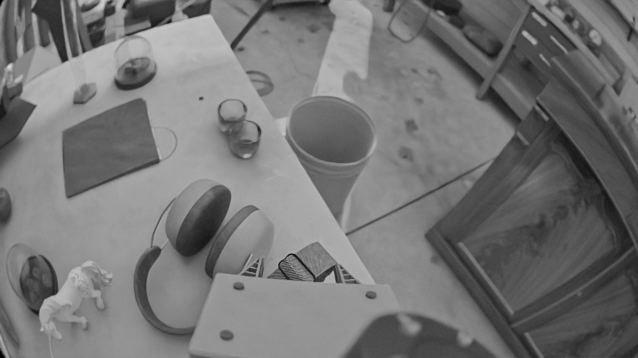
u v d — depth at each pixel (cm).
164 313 35.2
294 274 24.7
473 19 235.0
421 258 131.7
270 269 41.9
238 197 46.9
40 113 46.4
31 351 23.0
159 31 66.3
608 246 66.9
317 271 25.5
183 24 69.1
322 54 196.6
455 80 214.0
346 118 125.1
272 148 53.0
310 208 48.3
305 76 181.0
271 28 204.4
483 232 112.5
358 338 6.8
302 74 181.5
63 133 45.3
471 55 200.4
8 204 32.2
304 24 214.5
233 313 15.0
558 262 86.3
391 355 6.4
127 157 45.8
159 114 52.4
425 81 203.4
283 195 48.6
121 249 38.2
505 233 103.8
